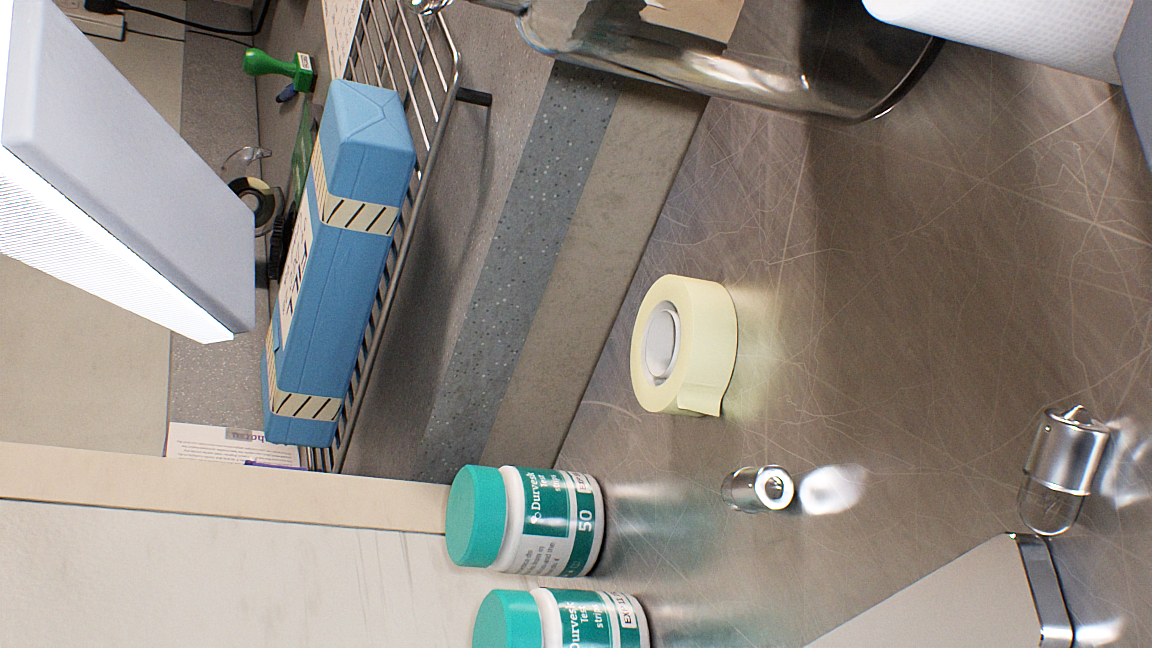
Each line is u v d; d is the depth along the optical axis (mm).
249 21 1960
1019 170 345
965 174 367
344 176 700
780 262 456
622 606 511
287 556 624
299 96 1370
